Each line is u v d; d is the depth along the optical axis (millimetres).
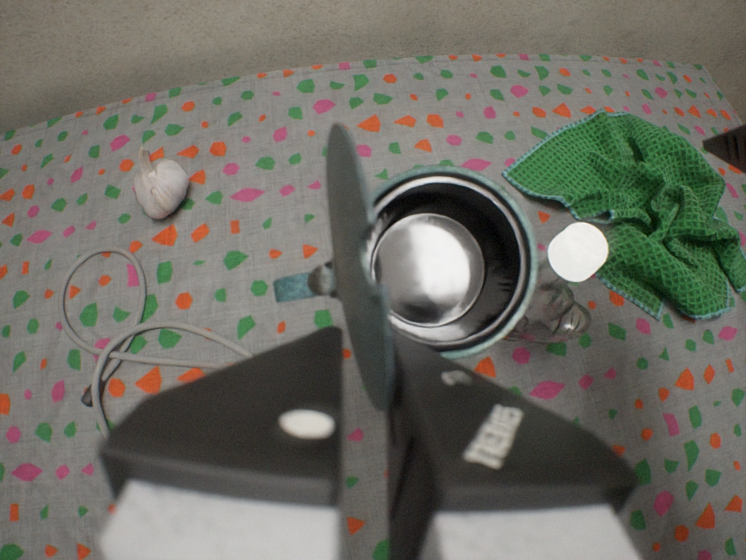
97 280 354
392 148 430
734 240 379
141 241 372
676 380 360
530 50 561
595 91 493
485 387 70
